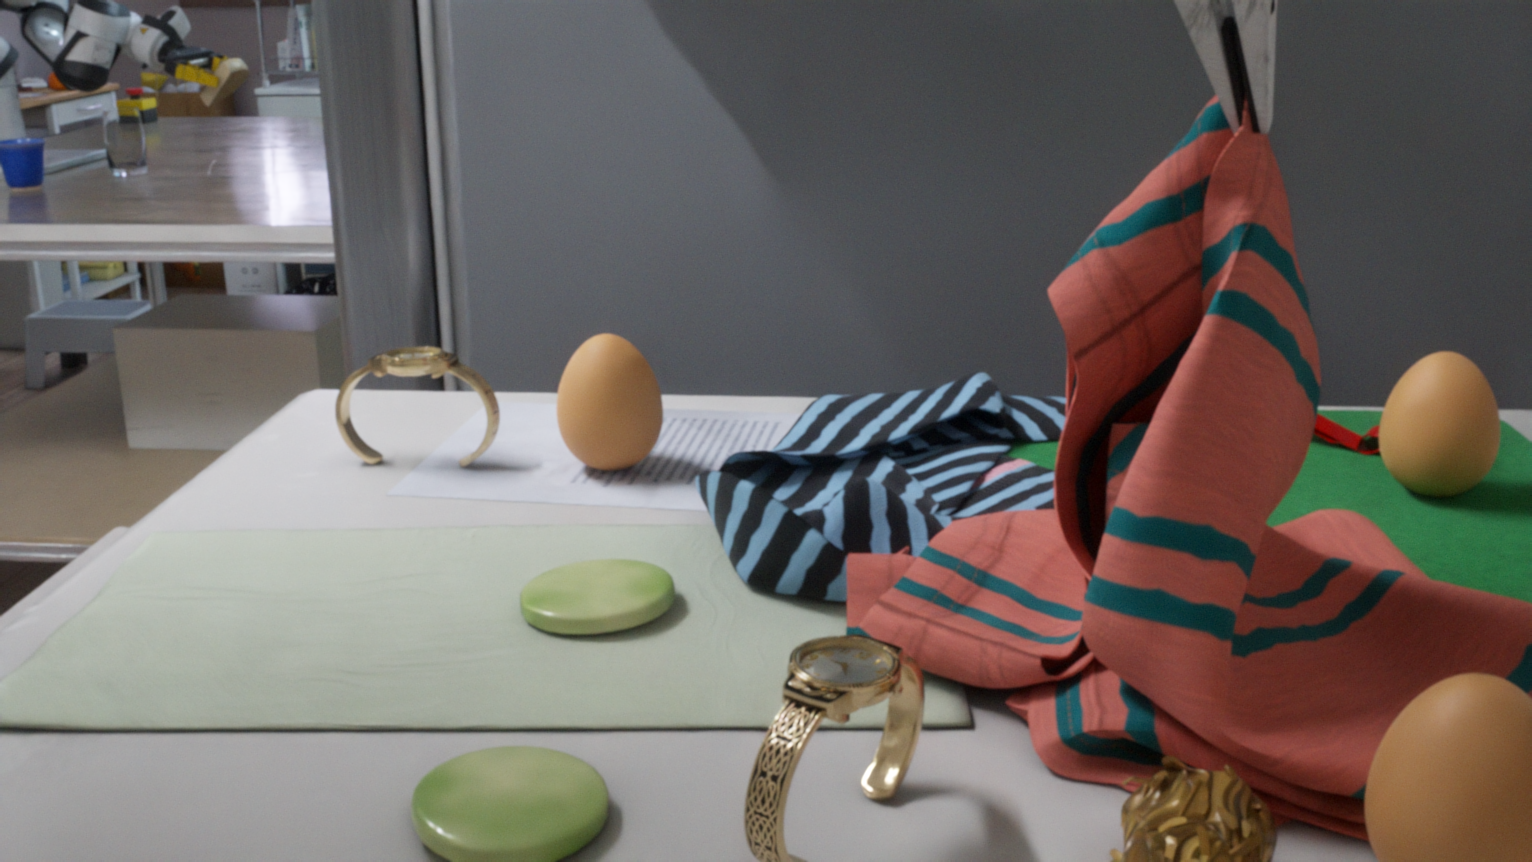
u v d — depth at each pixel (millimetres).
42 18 2996
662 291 855
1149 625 374
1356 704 383
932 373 858
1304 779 360
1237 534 377
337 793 385
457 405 706
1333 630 432
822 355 860
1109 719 386
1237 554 375
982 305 844
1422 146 800
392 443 653
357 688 434
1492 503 568
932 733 413
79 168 2875
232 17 5365
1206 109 387
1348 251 820
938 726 415
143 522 569
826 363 861
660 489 597
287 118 3651
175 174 2784
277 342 2827
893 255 839
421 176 851
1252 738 364
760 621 476
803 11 802
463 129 835
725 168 831
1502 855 310
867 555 467
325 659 452
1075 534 428
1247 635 406
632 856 358
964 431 632
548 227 848
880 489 524
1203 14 360
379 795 384
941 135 817
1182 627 370
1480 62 784
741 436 659
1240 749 363
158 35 2963
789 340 858
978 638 420
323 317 2914
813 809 378
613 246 849
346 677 440
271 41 5382
